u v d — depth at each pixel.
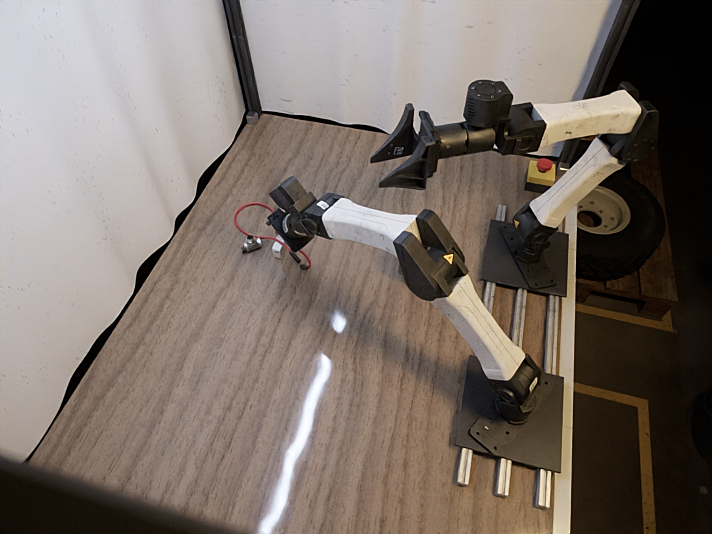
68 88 0.905
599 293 2.255
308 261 1.180
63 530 0.051
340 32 1.325
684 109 3.038
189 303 1.175
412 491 0.920
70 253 0.978
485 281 1.197
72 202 0.948
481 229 1.295
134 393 1.043
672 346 2.091
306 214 0.927
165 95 1.171
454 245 0.819
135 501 0.053
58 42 0.855
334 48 1.370
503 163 1.444
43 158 0.863
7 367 0.874
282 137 1.530
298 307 1.163
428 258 0.787
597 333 2.134
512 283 1.161
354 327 1.128
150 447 0.976
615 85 3.197
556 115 0.846
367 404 1.020
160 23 1.115
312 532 0.882
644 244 2.015
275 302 1.172
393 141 0.870
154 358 1.091
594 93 1.229
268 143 1.515
